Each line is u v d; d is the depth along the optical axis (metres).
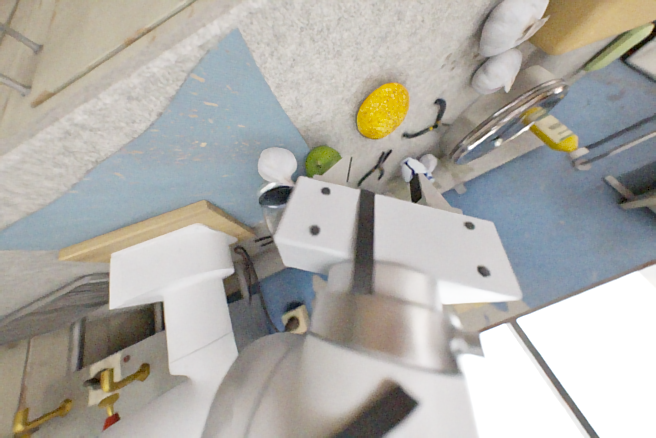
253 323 0.513
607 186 0.493
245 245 0.494
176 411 0.193
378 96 0.192
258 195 0.278
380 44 0.159
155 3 0.188
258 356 0.087
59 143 0.128
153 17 0.180
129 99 0.122
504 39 0.170
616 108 0.539
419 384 0.054
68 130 0.123
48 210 0.167
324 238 0.088
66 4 0.261
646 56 0.546
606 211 0.479
